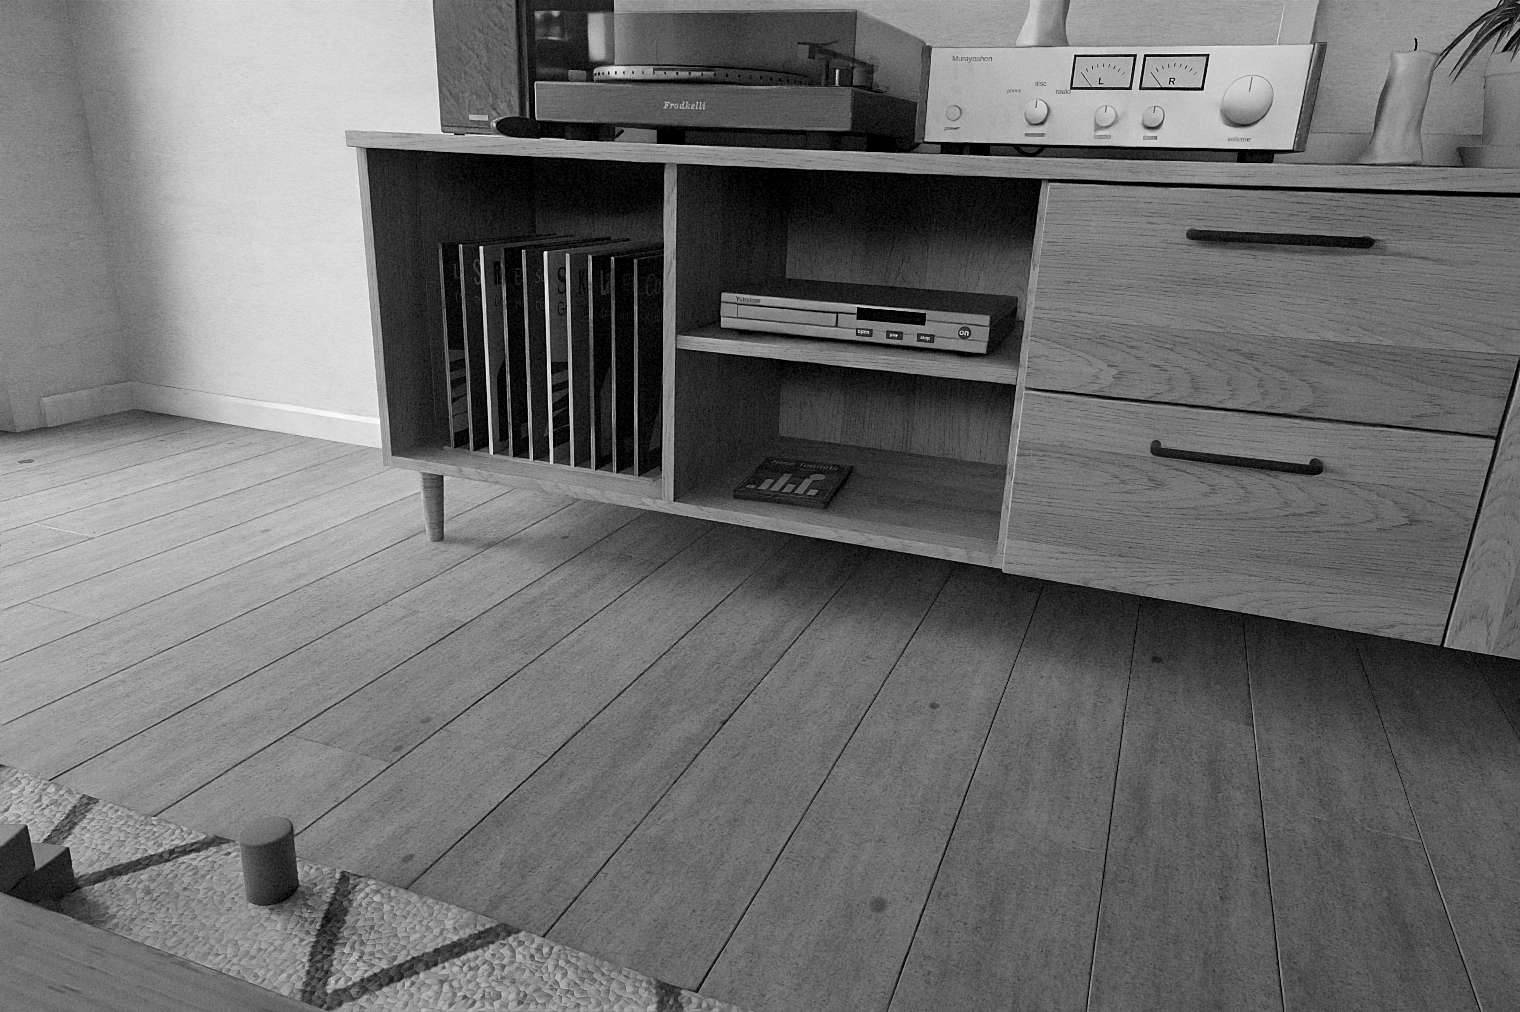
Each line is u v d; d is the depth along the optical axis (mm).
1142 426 1210
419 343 1673
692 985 831
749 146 1746
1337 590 1185
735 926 895
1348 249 1088
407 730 1171
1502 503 1104
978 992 835
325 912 881
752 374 1700
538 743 1154
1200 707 1288
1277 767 1167
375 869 949
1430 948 909
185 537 1700
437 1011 786
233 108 2125
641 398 1537
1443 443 1107
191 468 2044
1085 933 904
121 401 2421
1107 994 840
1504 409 1081
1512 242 1039
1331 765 1176
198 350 2347
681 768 1117
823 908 919
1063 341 1214
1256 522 1195
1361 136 1438
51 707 1196
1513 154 1169
